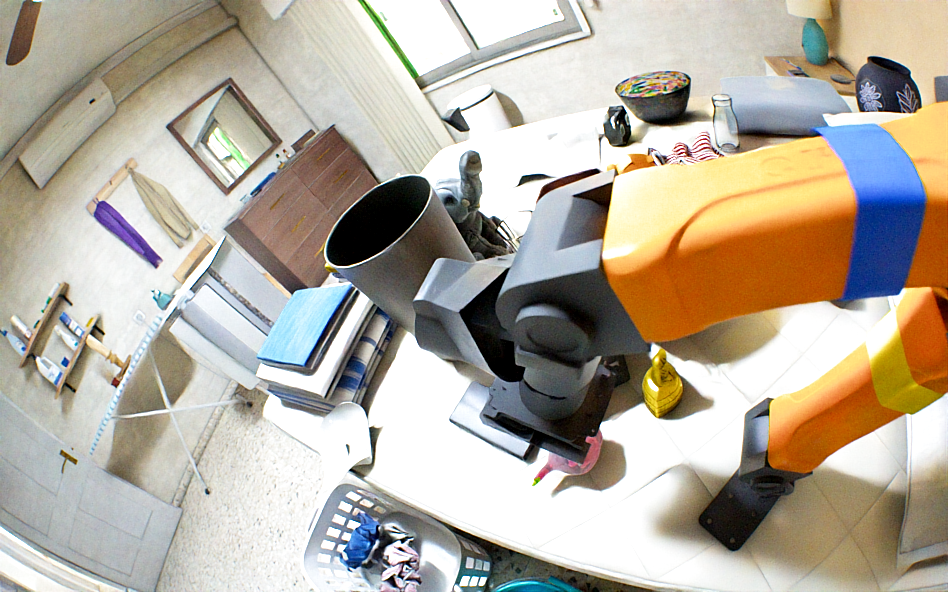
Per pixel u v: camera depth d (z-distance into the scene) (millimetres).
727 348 451
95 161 1320
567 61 1752
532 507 455
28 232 947
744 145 671
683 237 108
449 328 223
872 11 327
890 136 54
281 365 759
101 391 1497
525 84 1990
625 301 132
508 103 2156
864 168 60
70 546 950
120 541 1333
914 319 95
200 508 1750
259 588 1172
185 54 1675
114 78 1240
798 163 83
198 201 2093
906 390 97
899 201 52
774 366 395
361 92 2263
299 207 2421
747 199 95
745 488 323
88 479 1241
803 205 79
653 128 884
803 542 246
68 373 1228
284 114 2582
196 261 2138
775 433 227
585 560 382
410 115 2347
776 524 281
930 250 52
